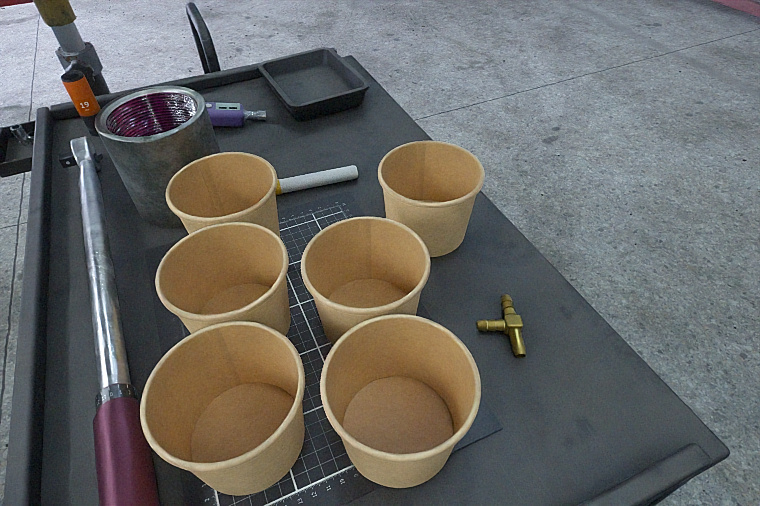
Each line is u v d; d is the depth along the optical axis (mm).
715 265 1618
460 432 267
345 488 320
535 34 2921
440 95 2441
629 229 1745
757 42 2770
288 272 453
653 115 2266
